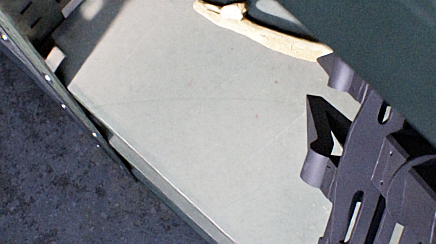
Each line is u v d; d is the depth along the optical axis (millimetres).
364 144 492
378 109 486
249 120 674
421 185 449
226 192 667
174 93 675
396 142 485
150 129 671
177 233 1476
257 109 675
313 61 673
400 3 74
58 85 663
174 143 670
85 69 676
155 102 674
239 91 676
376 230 534
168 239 1474
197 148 670
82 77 675
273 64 680
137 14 682
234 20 670
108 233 1473
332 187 529
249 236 663
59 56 676
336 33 93
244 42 681
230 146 671
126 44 679
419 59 81
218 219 664
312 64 681
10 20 472
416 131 497
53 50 677
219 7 673
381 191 490
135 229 1475
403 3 74
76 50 677
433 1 69
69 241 1470
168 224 1478
